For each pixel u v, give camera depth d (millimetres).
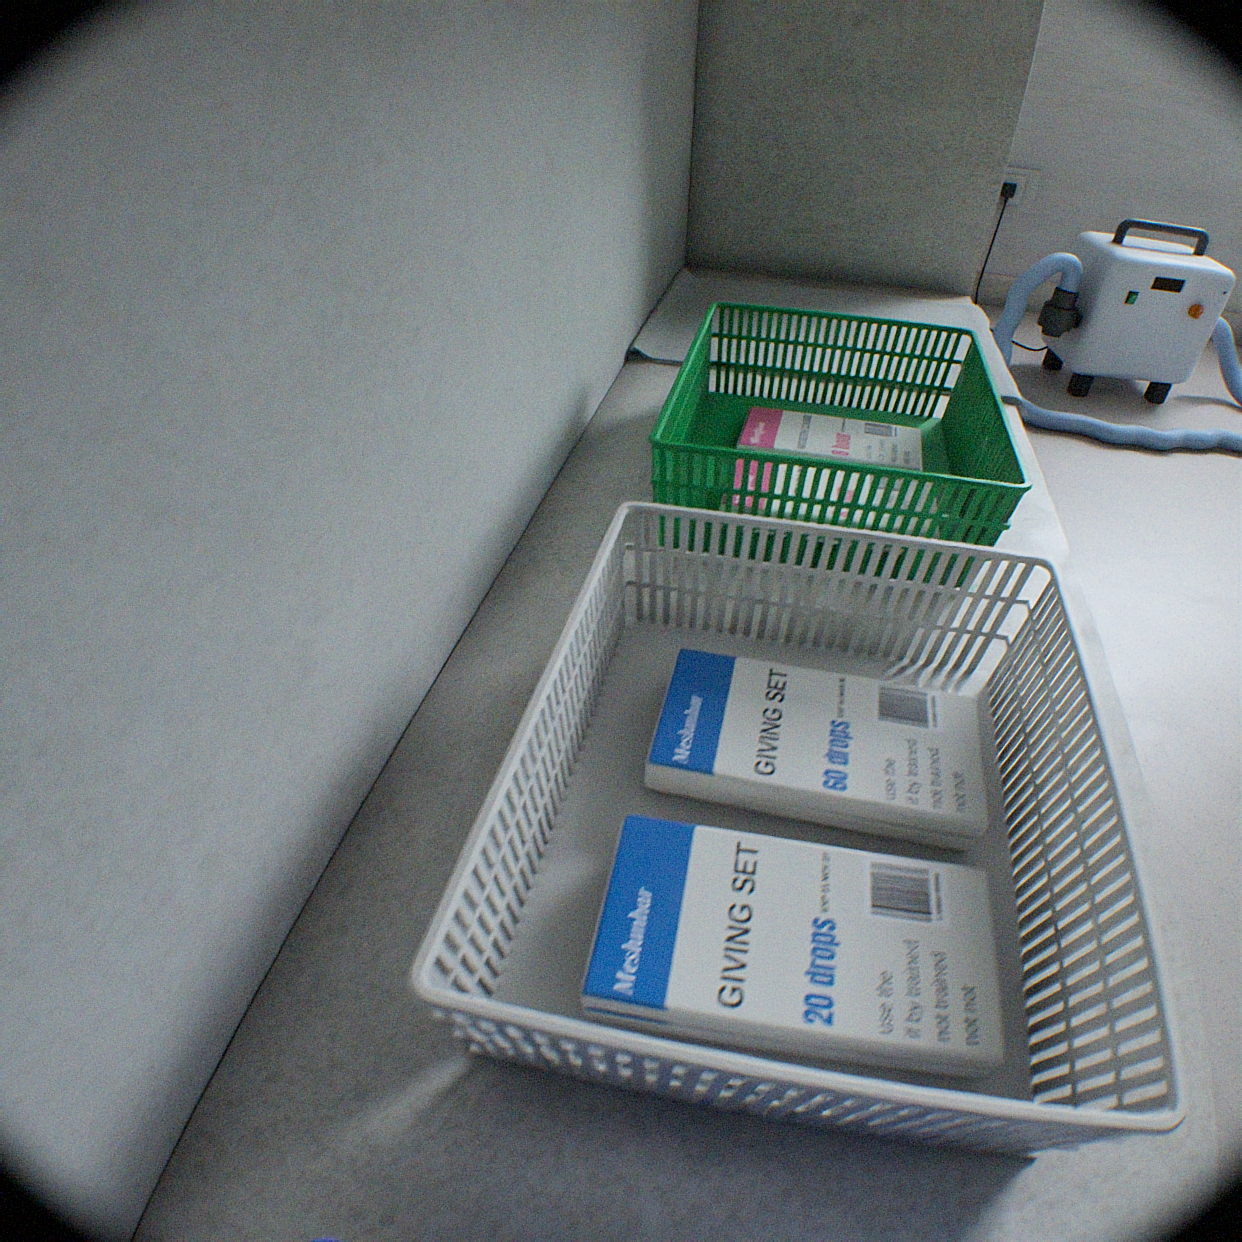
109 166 203
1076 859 361
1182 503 1321
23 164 174
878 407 873
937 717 471
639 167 855
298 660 369
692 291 1189
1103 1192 297
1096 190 1835
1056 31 1578
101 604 242
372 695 454
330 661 399
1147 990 372
